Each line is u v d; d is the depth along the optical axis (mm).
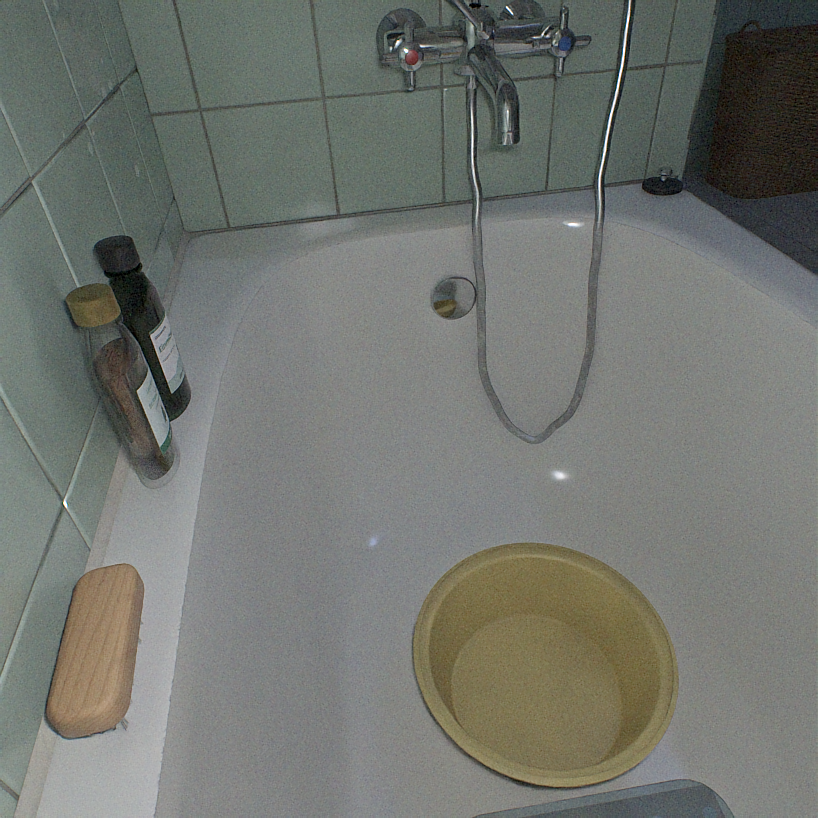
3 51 400
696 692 748
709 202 2281
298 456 826
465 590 789
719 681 751
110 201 566
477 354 936
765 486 696
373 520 953
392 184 866
